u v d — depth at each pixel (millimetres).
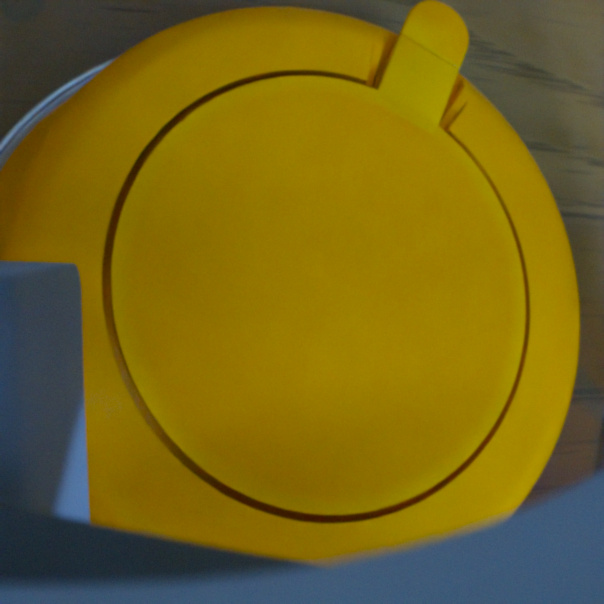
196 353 153
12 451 77
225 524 150
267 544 152
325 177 167
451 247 173
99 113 155
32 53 205
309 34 171
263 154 164
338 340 163
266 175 163
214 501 150
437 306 170
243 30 166
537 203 182
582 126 255
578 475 235
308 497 155
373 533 158
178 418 150
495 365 172
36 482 83
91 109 155
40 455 85
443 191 174
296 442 157
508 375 172
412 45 177
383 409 163
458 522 164
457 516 164
